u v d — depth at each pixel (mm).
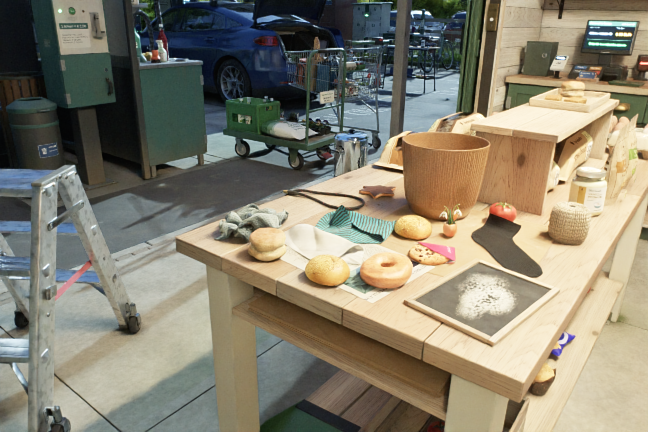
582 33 3439
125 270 2622
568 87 1560
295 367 1920
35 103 3376
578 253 979
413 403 812
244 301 1076
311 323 977
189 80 4168
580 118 1273
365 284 853
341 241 974
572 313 817
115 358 1951
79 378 1839
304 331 960
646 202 2023
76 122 3731
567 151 1427
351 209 1178
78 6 3407
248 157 4752
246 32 6800
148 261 2722
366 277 835
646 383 1853
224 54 7015
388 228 1039
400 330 731
